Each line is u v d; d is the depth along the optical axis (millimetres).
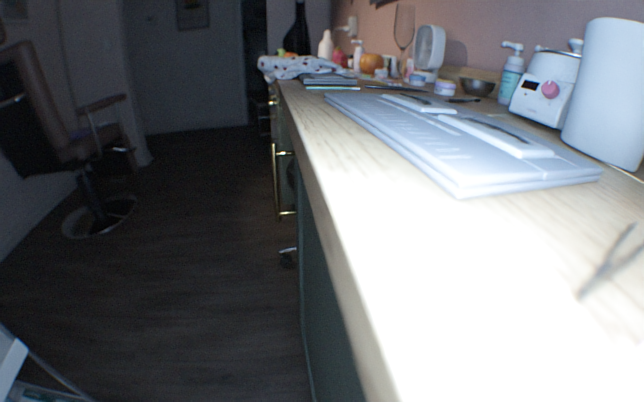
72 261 1066
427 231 75
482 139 137
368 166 118
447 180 96
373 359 52
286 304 961
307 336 615
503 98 399
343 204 89
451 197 94
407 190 98
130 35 2465
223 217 1469
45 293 859
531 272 57
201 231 1349
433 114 188
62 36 1446
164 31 2544
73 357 646
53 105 812
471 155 108
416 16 749
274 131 2276
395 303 53
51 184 1528
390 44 973
